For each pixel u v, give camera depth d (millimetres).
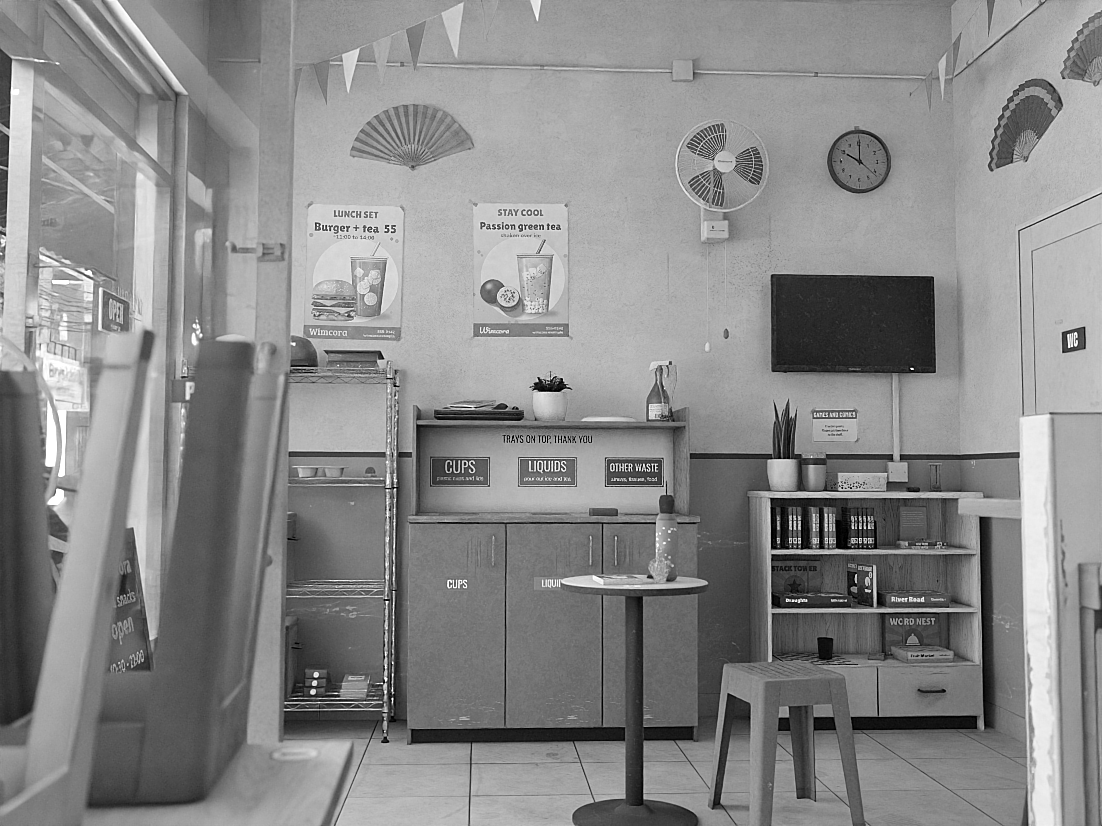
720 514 4794
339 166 4793
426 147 4815
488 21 3737
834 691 3237
